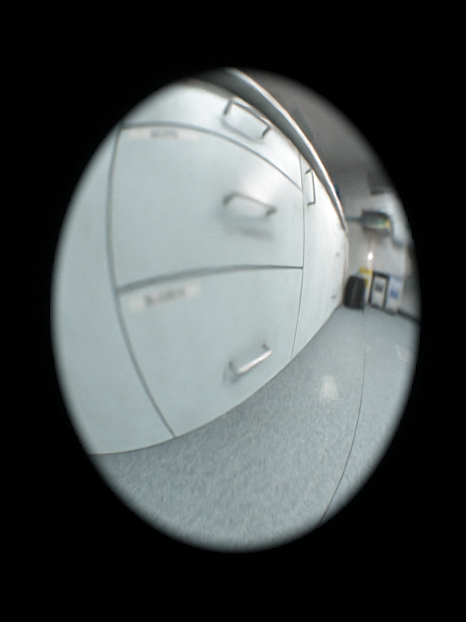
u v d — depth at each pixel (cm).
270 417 38.3
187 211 15.2
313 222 37.1
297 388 47.6
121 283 12.0
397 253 73.4
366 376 37.7
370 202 99.9
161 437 20.8
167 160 10.7
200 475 21.3
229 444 30.7
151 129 6.9
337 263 76.1
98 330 10.4
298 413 37.2
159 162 10.1
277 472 21.3
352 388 36.7
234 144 15.0
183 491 16.1
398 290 74.4
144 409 17.3
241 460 26.0
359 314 108.8
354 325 87.4
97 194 5.9
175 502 12.8
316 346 71.9
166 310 17.2
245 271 24.1
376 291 120.1
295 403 41.3
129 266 12.3
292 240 30.9
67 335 6.0
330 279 66.4
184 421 24.0
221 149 14.3
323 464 18.3
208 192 16.0
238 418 39.3
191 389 23.2
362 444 15.4
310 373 53.5
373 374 36.0
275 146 19.5
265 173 20.5
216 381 26.7
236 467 24.2
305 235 34.9
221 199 17.5
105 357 11.5
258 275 26.3
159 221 13.3
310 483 15.4
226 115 11.6
